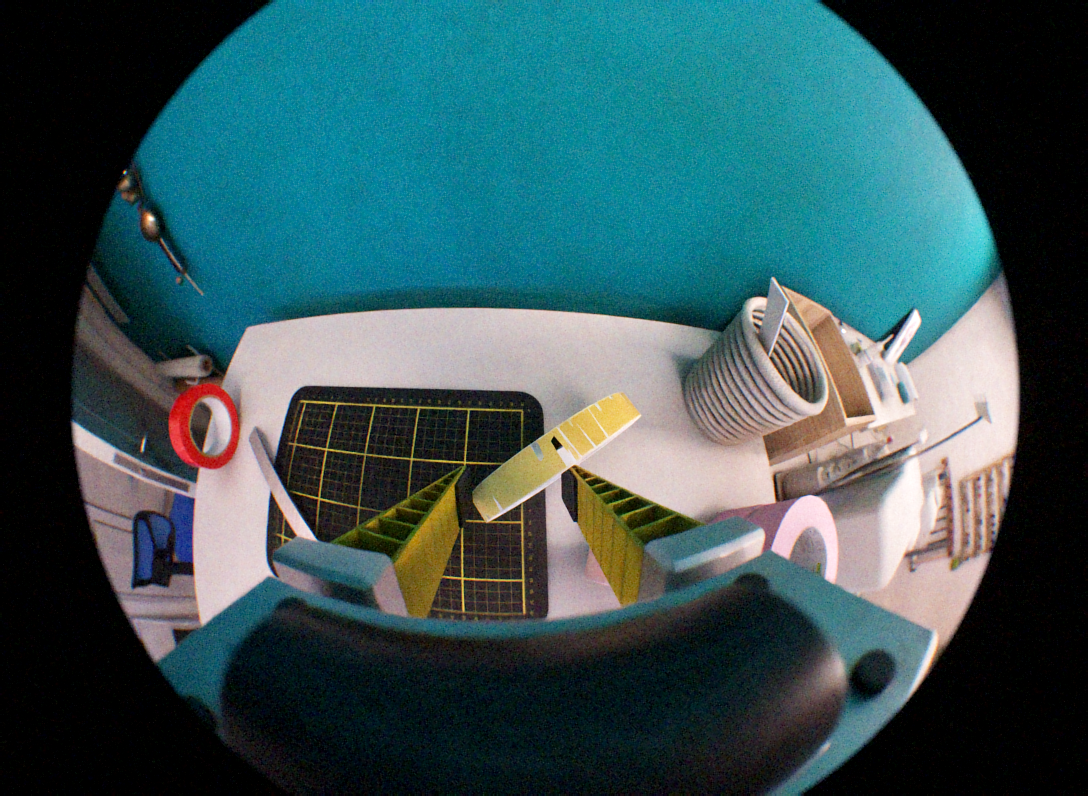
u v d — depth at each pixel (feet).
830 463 1.106
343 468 0.654
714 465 0.806
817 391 0.545
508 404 0.816
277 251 0.679
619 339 0.995
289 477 0.597
